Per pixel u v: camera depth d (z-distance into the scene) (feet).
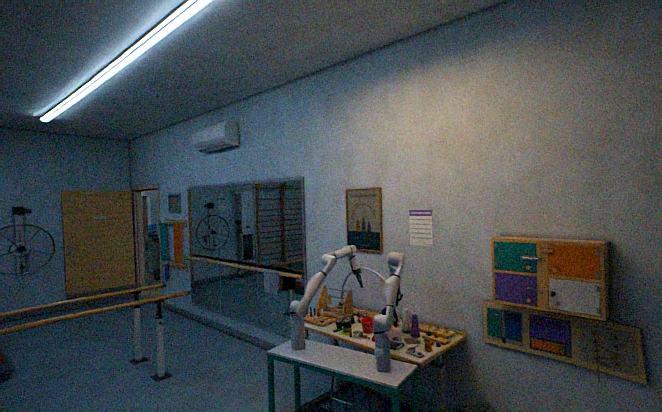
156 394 12.016
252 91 14.809
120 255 24.149
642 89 7.103
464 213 9.429
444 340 8.984
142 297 24.789
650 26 7.080
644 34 7.115
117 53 10.893
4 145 20.807
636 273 7.228
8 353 16.442
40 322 10.843
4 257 20.782
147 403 11.497
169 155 20.919
